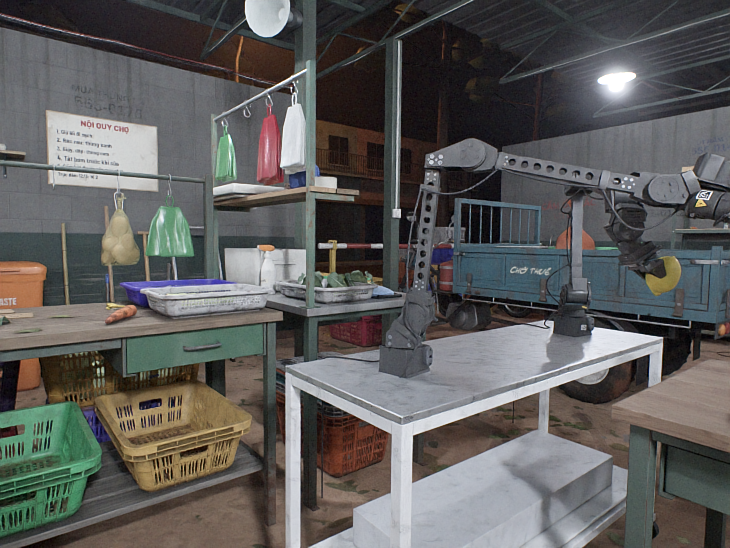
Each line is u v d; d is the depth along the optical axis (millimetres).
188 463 1533
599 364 1344
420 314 1099
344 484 2022
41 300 3200
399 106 3945
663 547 1623
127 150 3970
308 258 1762
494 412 2902
